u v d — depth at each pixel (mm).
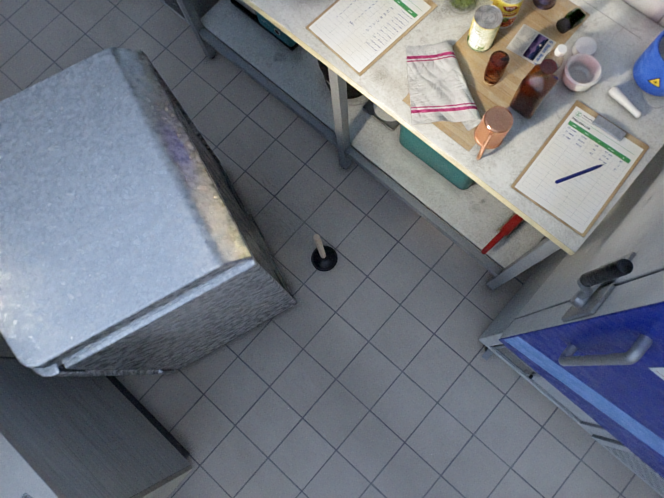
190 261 1285
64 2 2625
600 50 1452
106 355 1405
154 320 1351
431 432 2090
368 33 1489
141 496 1538
